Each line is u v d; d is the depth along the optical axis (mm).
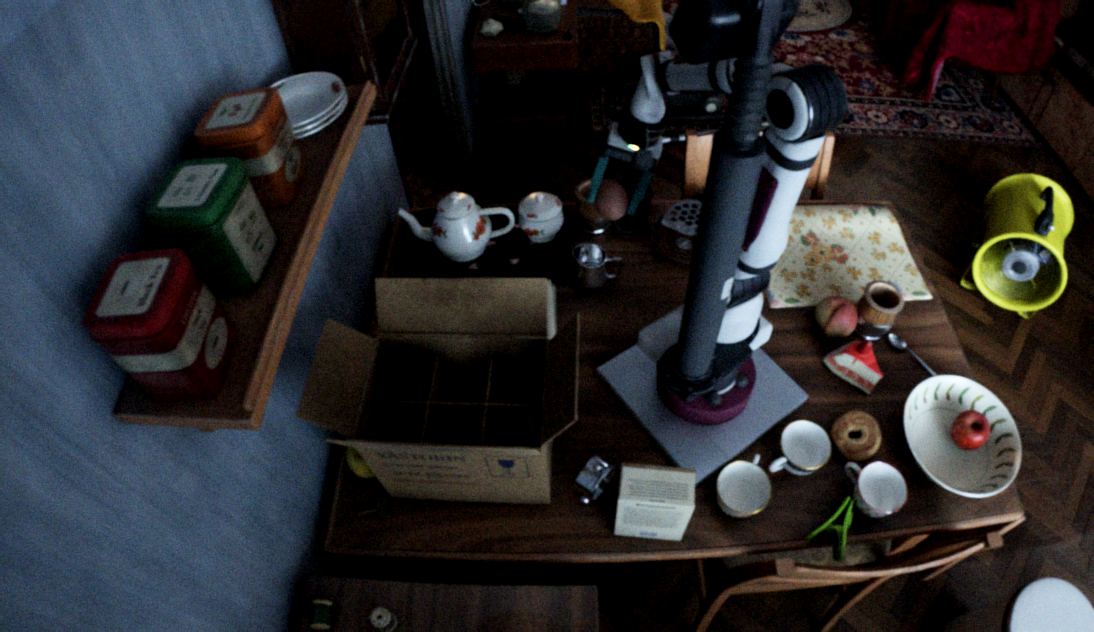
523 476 860
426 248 1310
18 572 356
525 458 810
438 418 918
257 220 578
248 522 736
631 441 1010
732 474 935
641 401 1038
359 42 862
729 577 1038
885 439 982
